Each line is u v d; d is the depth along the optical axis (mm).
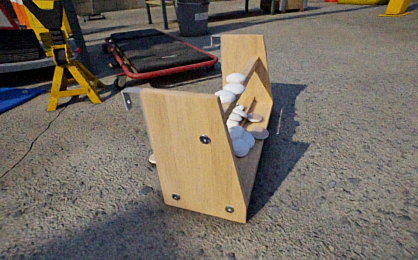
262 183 511
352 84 956
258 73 715
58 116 829
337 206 452
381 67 1119
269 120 740
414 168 530
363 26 2055
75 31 1106
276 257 374
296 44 1576
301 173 533
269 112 697
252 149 546
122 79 999
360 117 731
